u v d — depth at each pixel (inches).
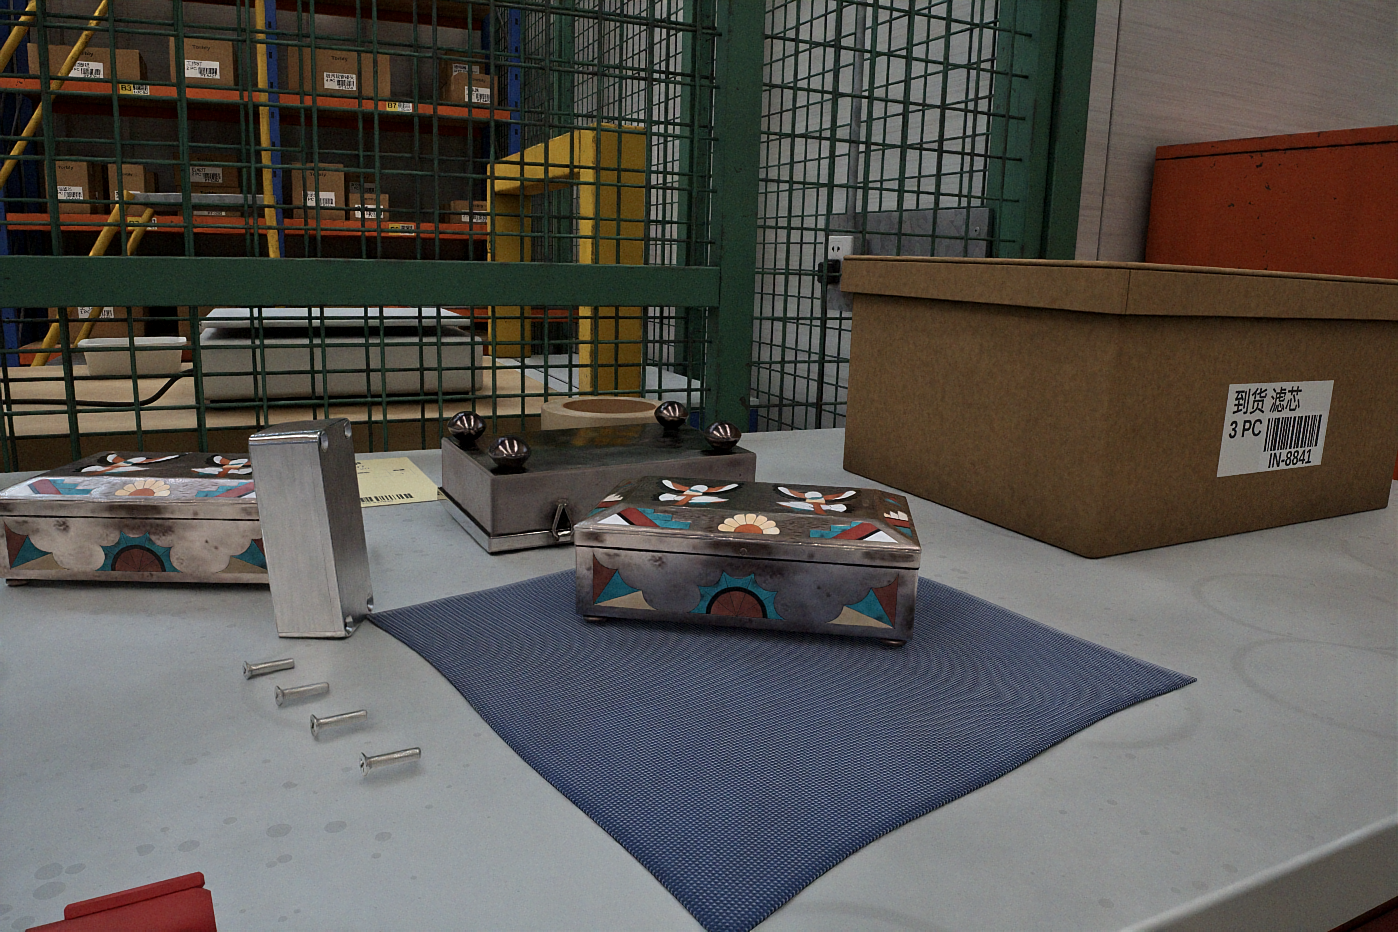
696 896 9.66
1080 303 21.14
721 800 11.48
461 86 136.31
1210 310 21.51
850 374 29.79
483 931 9.09
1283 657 16.29
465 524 22.09
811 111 77.97
